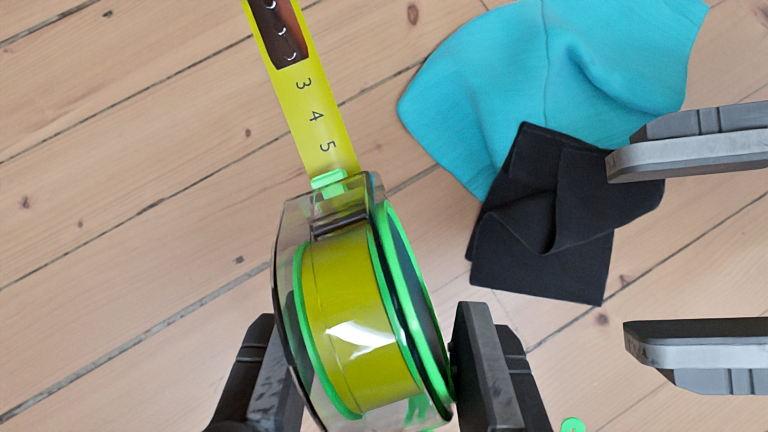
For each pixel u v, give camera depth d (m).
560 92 0.357
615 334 0.356
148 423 0.320
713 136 0.097
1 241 0.324
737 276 0.370
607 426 0.348
